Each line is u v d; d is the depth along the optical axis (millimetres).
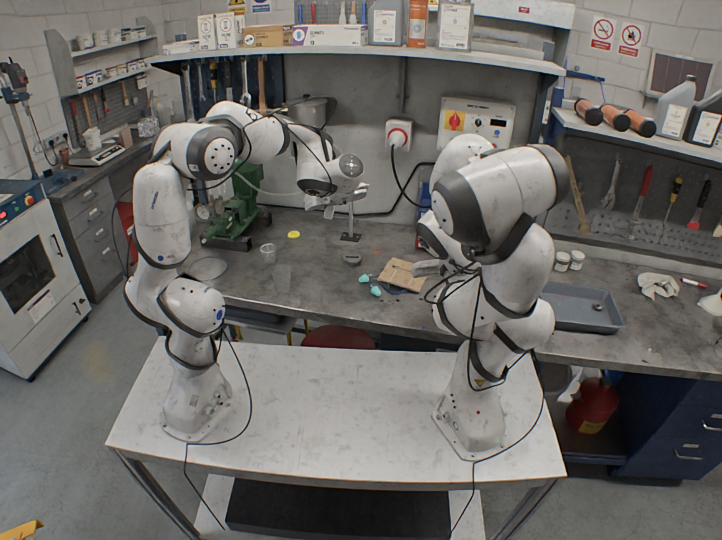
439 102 1445
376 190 1717
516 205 538
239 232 1604
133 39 2816
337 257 1577
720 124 1060
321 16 3126
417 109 1480
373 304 1354
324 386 1082
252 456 901
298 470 877
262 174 1714
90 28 2565
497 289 620
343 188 1092
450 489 883
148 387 1047
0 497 1460
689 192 1336
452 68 1360
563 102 1302
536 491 921
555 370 1632
